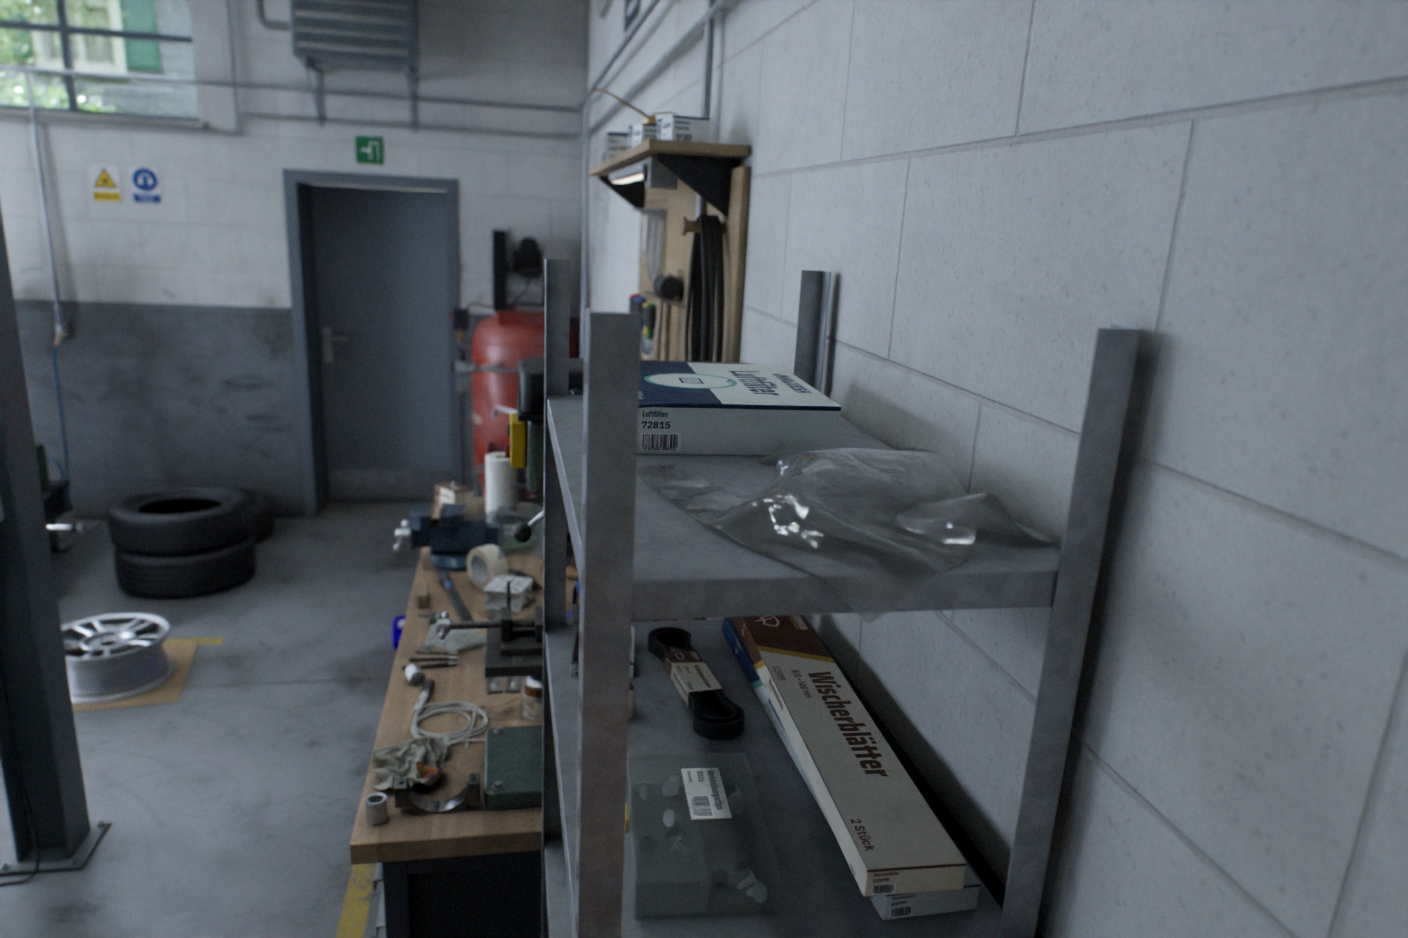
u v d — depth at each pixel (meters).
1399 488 0.514
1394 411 0.517
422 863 1.615
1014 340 0.903
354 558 5.295
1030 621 0.877
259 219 5.430
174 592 4.603
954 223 1.023
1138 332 0.700
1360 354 0.538
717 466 1.010
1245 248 0.621
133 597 4.628
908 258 1.140
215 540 4.686
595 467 0.648
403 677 2.107
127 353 5.487
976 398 0.976
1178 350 0.683
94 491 5.657
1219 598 0.644
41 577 2.612
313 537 5.592
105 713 3.586
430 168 5.531
